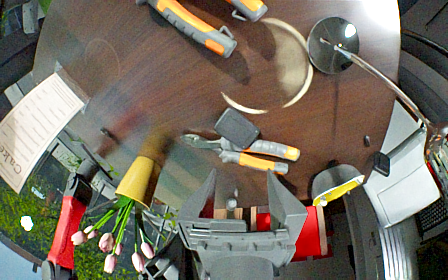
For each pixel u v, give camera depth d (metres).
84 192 0.316
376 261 0.576
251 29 0.136
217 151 0.257
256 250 0.103
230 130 0.206
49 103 0.153
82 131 0.290
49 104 0.153
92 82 0.191
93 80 0.188
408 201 0.325
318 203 0.268
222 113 0.210
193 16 0.117
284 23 0.126
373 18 0.094
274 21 0.126
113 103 0.221
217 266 0.103
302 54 0.146
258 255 0.105
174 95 0.203
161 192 0.463
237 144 0.218
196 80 0.185
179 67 0.173
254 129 0.211
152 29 0.139
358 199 1.139
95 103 0.223
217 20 0.132
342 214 2.499
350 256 1.830
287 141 0.242
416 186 0.303
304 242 0.631
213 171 0.184
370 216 0.861
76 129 0.288
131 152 0.318
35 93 0.127
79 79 0.186
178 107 0.217
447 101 0.172
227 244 0.104
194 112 0.221
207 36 0.122
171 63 0.170
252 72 0.170
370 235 0.817
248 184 0.353
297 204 0.127
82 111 0.241
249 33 0.139
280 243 0.105
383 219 0.405
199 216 0.124
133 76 0.184
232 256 0.105
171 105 0.216
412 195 0.314
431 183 0.248
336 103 0.181
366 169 0.278
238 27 0.136
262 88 0.184
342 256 1.937
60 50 0.141
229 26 0.136
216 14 0.127
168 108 0.220
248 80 0.178
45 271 0.097
